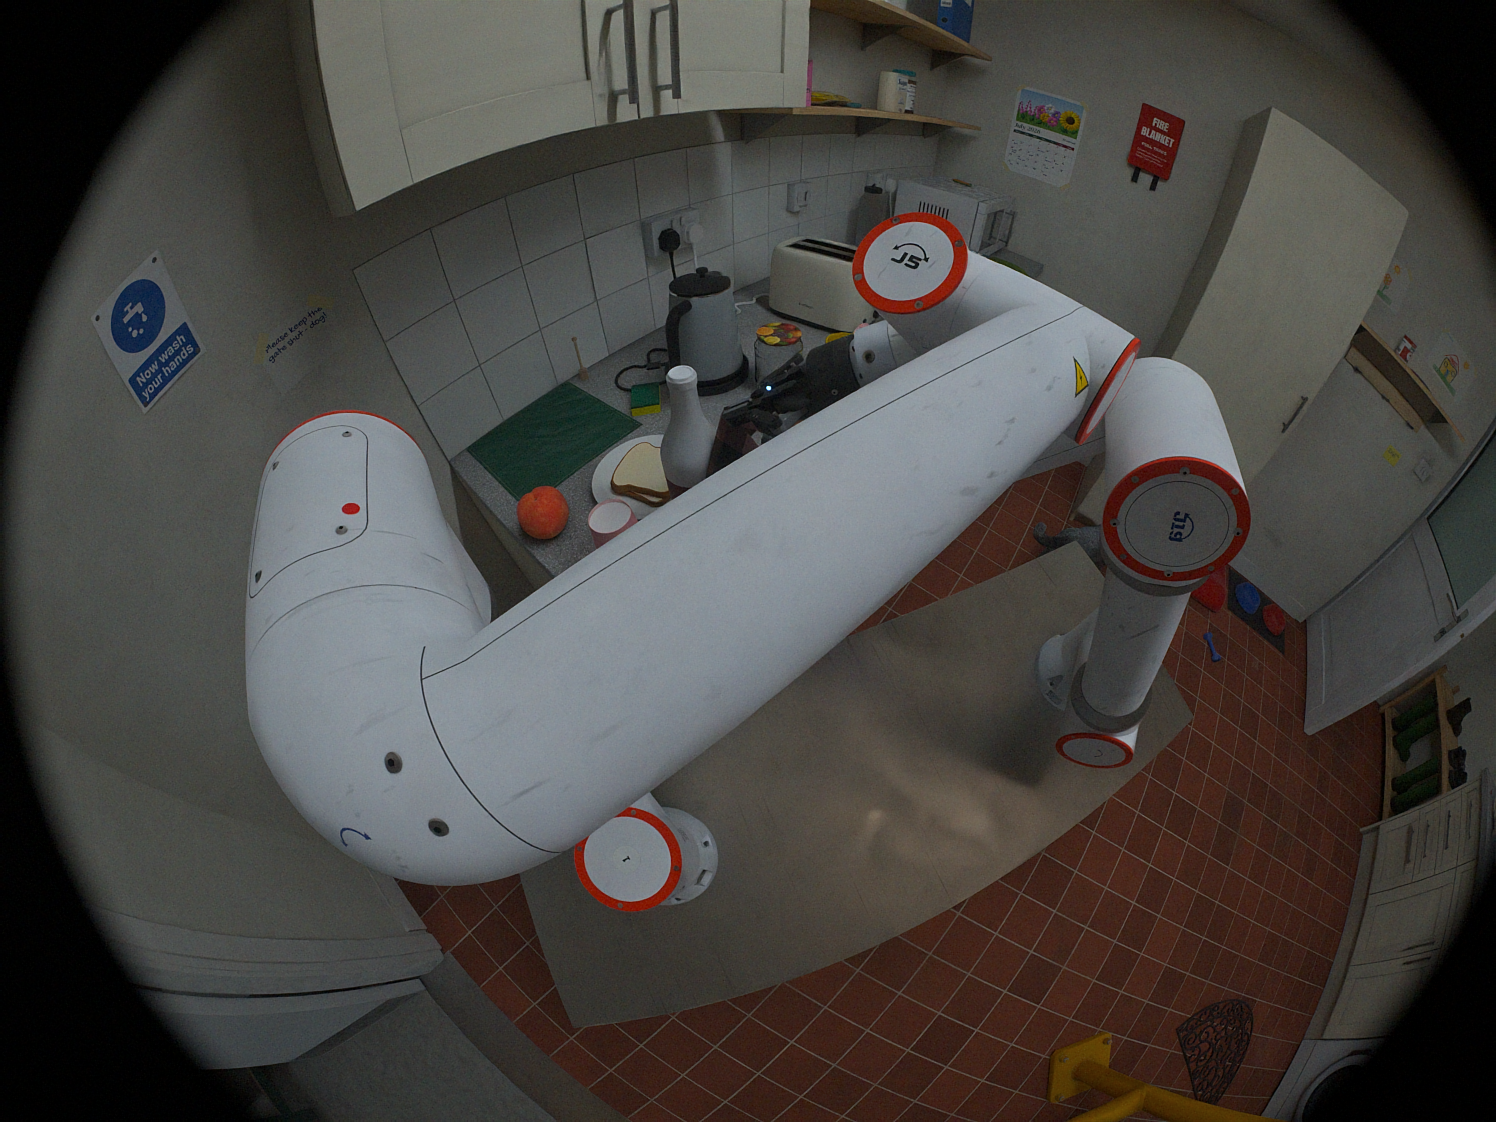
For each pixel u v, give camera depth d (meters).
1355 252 0.444
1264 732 1.275
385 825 0.084
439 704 0.102
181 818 0.317
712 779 0.646
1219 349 1.033
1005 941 0.985
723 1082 0.729
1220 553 0.244
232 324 0.317
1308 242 0.569
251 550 0.119
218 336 0.303
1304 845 0.906
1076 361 0.201
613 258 0.868
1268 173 0.536
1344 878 0.702
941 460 0.158
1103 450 0.414
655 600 0.123
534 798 0.103
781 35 0.478
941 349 0.196
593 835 0.413
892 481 0.150
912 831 0.599
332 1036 0.410
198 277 0.223
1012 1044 0.756
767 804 0.626
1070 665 0.663
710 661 0.124
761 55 0.491
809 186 1.138
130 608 0.255
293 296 0.390
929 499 0.156
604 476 0.772
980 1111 0.604
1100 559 1.588
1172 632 0.353
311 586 0.106
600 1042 0.778
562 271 0.791
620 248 0.864
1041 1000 0.839
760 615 0.130
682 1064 0.761
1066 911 1.016
